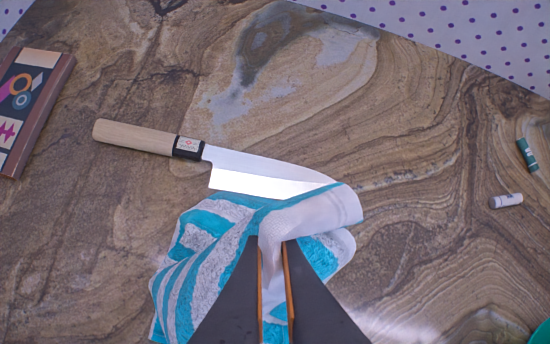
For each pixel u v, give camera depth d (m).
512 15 0.381
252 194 0.367
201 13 0.474
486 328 0.324
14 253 0.321
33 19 0.458
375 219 0.369
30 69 0.399
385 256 0.353
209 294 0.165
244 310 0.104
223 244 0.167
